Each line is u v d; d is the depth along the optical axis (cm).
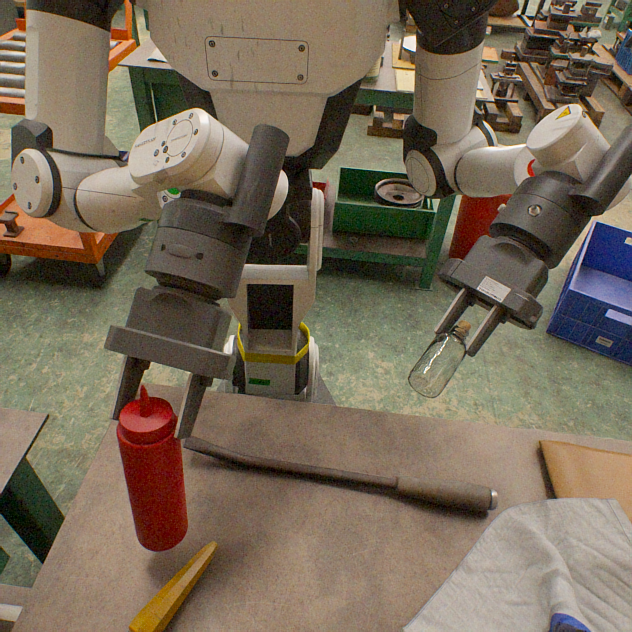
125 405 46.8
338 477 64.4
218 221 44.7
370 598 55.8
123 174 53.9
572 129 53.3
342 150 327.1
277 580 56.5
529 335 211.6
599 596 56.9
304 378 104.6
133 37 327.0
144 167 47.0
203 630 52.6
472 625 53.9
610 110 408.7
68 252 201.6
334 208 219.8
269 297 95.4
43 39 56.0
